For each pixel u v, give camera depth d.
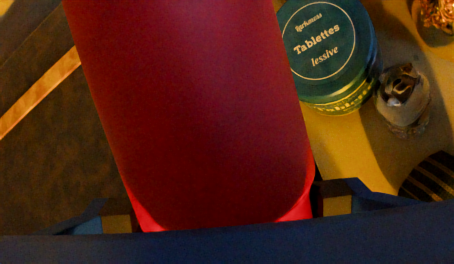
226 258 0.064
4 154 0.468
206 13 0.086
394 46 0.402
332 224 0.072
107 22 0.087
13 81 0.482
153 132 0.092
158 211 0.099
